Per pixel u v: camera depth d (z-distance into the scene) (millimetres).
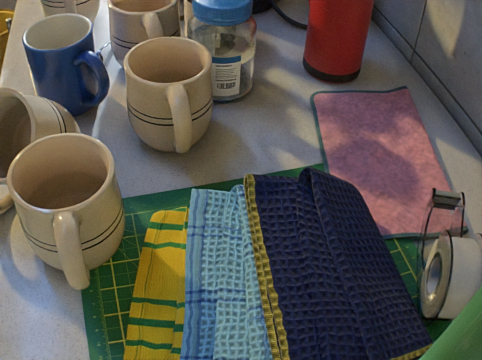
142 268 417
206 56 497
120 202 400
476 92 518
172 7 576
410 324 336
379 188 480
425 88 613
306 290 344
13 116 487
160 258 423
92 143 402
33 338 370
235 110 581
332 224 375
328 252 364
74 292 405
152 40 517
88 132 555
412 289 395
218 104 589
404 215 453
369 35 708
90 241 376
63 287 408
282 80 624
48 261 391
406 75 634
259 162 519
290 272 353
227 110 581
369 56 666
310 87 613
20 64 658
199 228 400
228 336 332
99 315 386
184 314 370
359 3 541
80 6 681
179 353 347
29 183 408
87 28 557
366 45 687
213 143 541
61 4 671
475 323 109
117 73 637
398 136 539
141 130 505
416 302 385
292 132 553
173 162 521
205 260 382
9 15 2071
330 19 562
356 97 593
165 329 373
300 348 309
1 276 414
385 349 311
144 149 535
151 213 467
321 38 585
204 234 396
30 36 548
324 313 324
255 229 378
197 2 525
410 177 493
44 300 398
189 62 531
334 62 595
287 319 324
